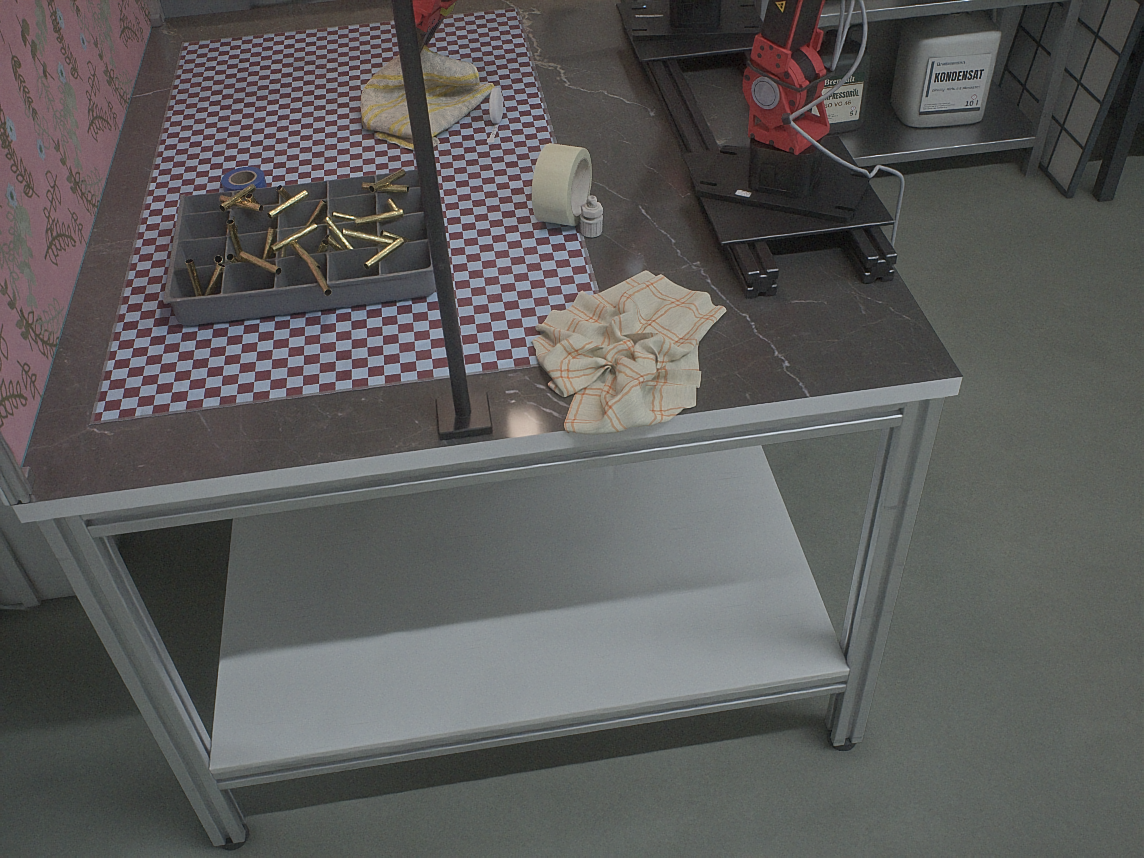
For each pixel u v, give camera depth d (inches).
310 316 56.32
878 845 68.27
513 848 69.11
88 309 57.61
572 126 69.39
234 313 55.56
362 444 49.42
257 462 48.88
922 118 120.60
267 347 54.65
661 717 66.98
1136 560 83.32
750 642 68.25
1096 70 112.52
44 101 58.25
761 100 55.85
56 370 54.10
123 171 67.71
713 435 52.25
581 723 66.55
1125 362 99.47
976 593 81.74
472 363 53.11
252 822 71.10
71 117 62.16
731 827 69.50
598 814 70.50
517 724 65.18
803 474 91.18
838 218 57.04
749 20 74.22
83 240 61.39
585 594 71.46
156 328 56.14
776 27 53.19
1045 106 116.68
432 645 69.09
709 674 66.71
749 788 71.35
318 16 83.09
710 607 70.30
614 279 57.56
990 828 68.75
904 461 54.87
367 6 84.04
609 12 81.42
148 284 58.95
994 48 116.05
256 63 77.68
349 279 55.16
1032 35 123.33
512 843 69.35
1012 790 70.49
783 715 75.08
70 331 56.32
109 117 69.28
